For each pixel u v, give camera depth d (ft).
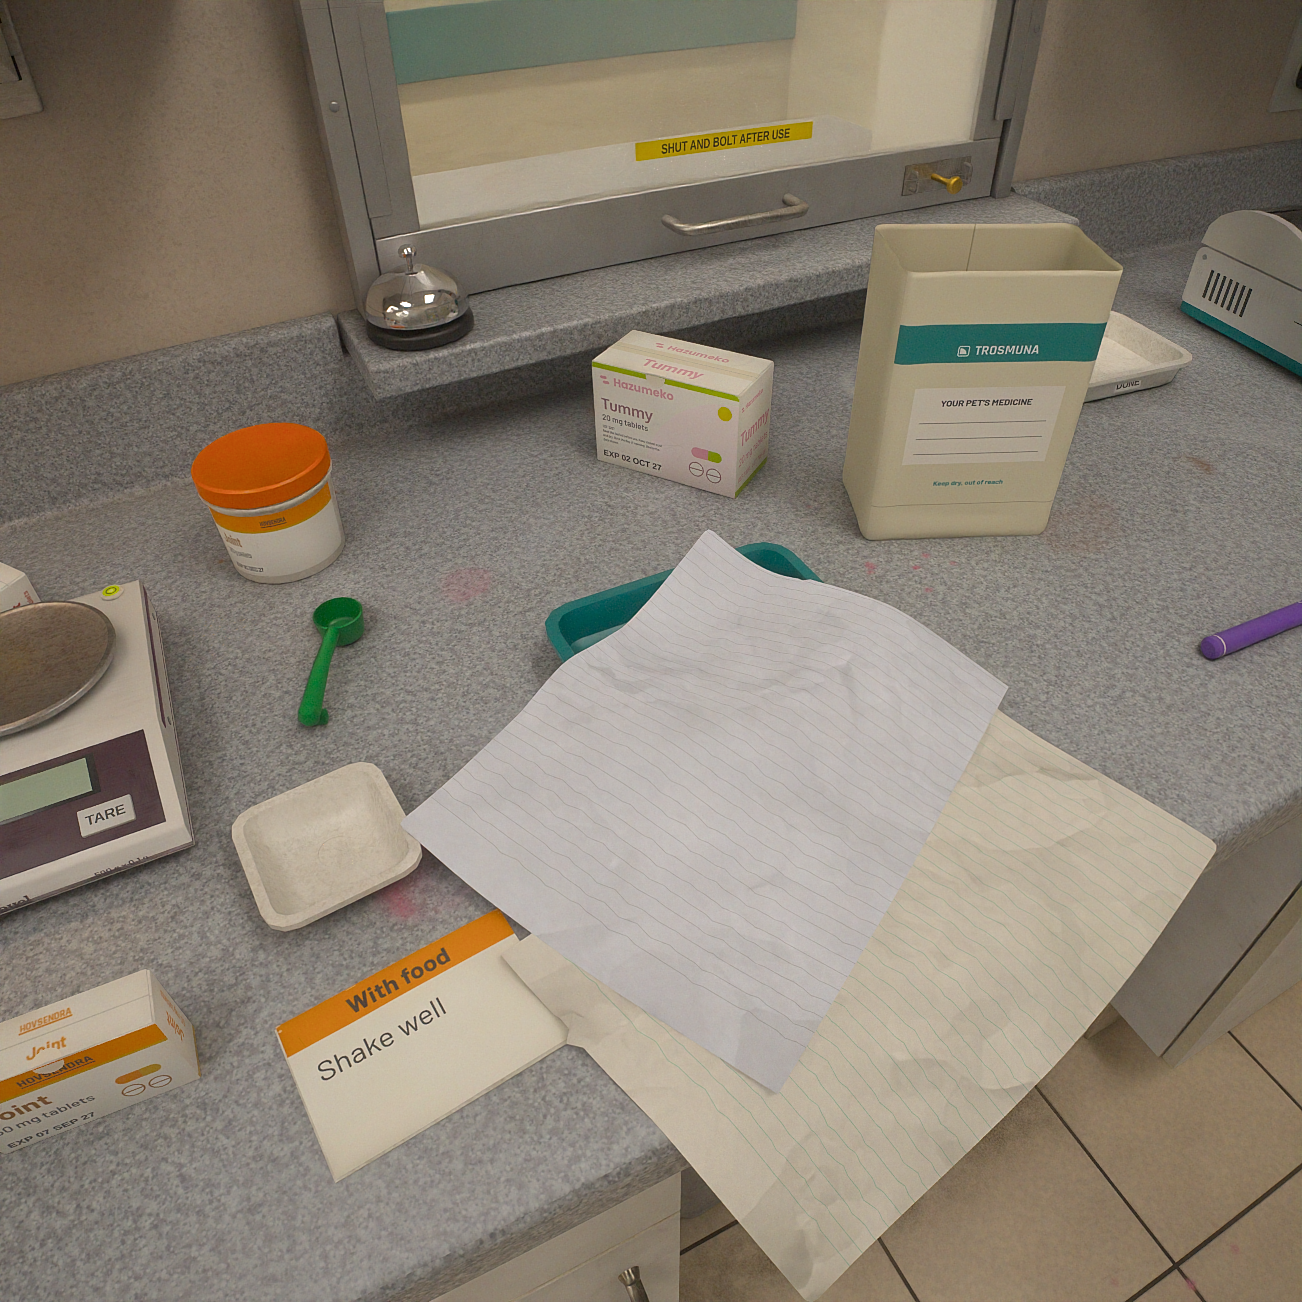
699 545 1.968
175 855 1.553
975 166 2.930
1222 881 3.233
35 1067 1.115
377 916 1.466
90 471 2.292
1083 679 1.830
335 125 2.047
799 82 7.698
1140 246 3.517
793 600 1.891
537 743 1.636
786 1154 1.250
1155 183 3.351
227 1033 1.324
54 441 2.209
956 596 2.022
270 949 1.424
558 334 2.322
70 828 1.478
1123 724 1.740
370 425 2.565
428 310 2.167
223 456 2.017
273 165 2.135
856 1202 1.280
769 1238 1.237
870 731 1.662
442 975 1.384
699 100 7.579
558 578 2.086
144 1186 1.168
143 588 1.897
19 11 1.748
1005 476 2.068
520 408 2.659
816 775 1.596
